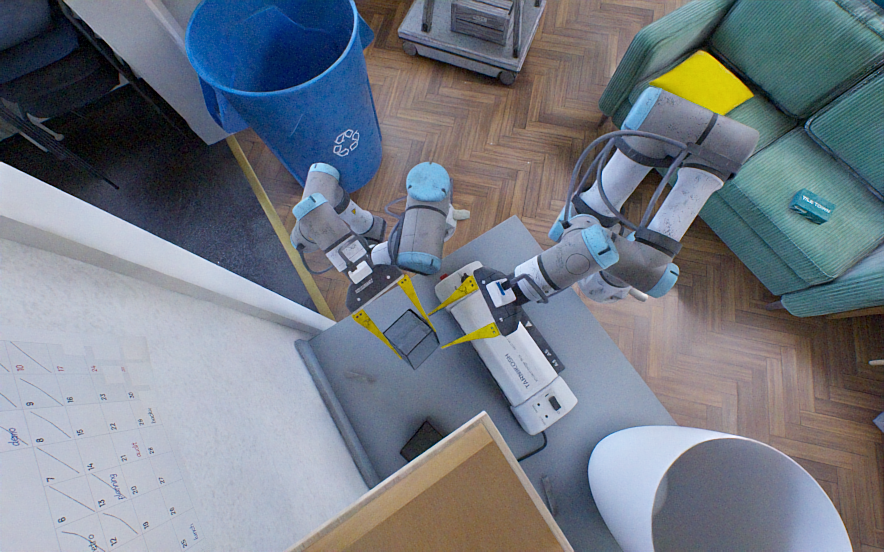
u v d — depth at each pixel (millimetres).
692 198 520
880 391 1623
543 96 2118
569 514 712
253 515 366
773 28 1427
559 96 2118
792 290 1524
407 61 2202
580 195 682
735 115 1544
